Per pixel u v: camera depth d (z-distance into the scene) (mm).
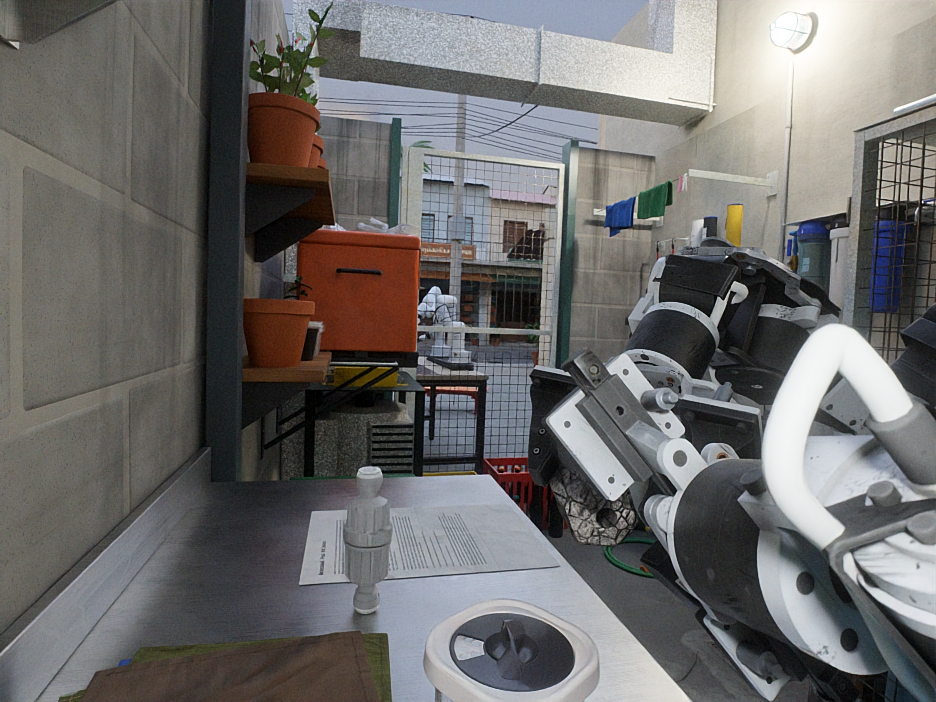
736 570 151
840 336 99
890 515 101
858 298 1321
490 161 2871
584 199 2968
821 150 1953
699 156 2659
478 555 629
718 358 396
